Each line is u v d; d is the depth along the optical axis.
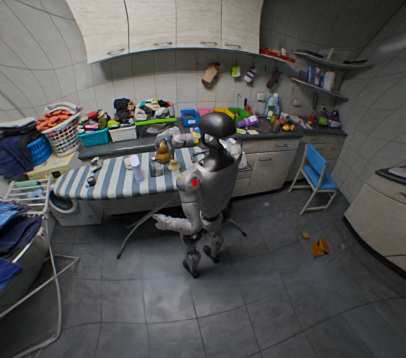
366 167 1.517
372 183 1.166
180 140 0.768
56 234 1.503
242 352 0.799
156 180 1.008
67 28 0.868
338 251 1.339
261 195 2.064
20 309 0.950
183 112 1.629
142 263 1.396
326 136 1.713
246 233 1.651
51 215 1.560
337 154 2.005
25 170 1.055
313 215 1.781
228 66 1.418
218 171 0.627
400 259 1.082
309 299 1.029
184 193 0.603
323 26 1.173
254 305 1.094
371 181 1.174
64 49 0.930
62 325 0.875
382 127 1.317
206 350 0.820
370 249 1.261
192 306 1.119
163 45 0.962
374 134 1.380
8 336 0.873
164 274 1.329
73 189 0.934
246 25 0.908
